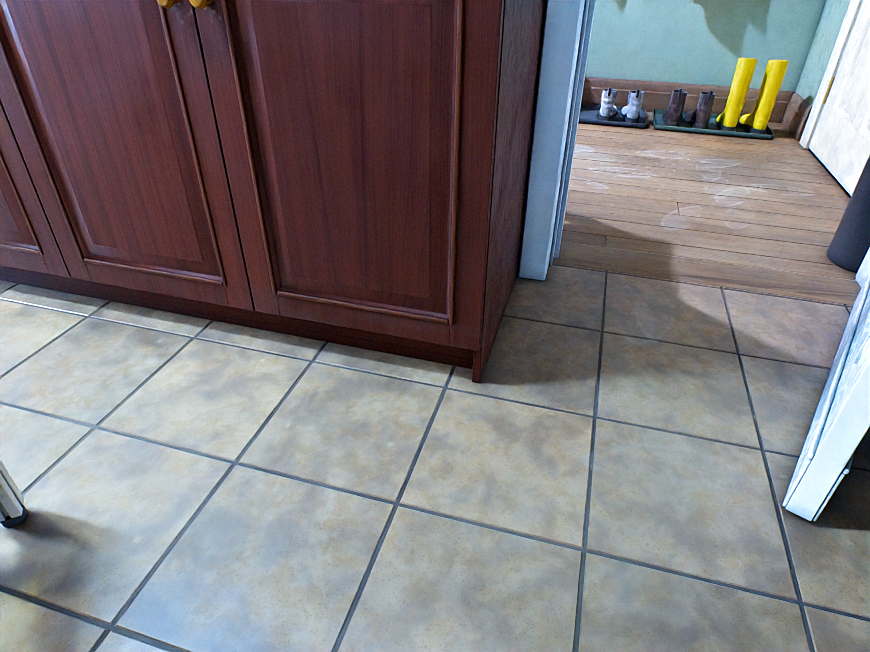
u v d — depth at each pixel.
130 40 1.039
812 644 0.807
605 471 1.070
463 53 0.889
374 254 1.145
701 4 3.017
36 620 0.823
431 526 0.966
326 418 1.182
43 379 1.275
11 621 0.821
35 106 1.190
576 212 2.094
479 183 0.999
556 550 0.930
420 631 0.818
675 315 1.521
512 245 1.457
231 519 0.973
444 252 1.104
